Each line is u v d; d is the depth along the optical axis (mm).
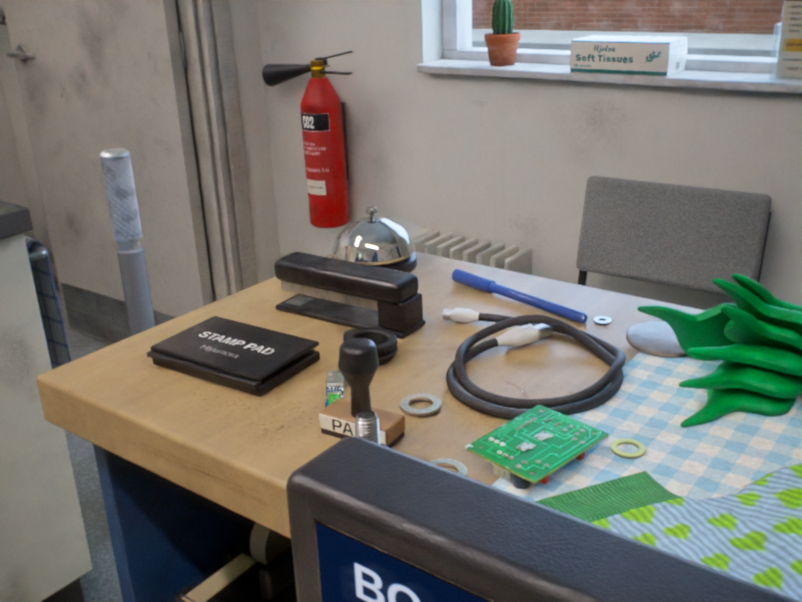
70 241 3094
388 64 2341
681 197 1870
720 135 1873
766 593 211
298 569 276
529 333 669
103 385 638
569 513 457
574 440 511
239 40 2532
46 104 2908
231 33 2483
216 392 622
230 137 2557
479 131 2235
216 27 2438
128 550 731
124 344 706
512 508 246
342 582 263
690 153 1925
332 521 258
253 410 595
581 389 607
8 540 1588
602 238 1977
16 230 1459
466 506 247
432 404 594
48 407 660
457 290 792
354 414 548
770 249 1887
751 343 576
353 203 2579
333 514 256
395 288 684
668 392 591
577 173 2106
